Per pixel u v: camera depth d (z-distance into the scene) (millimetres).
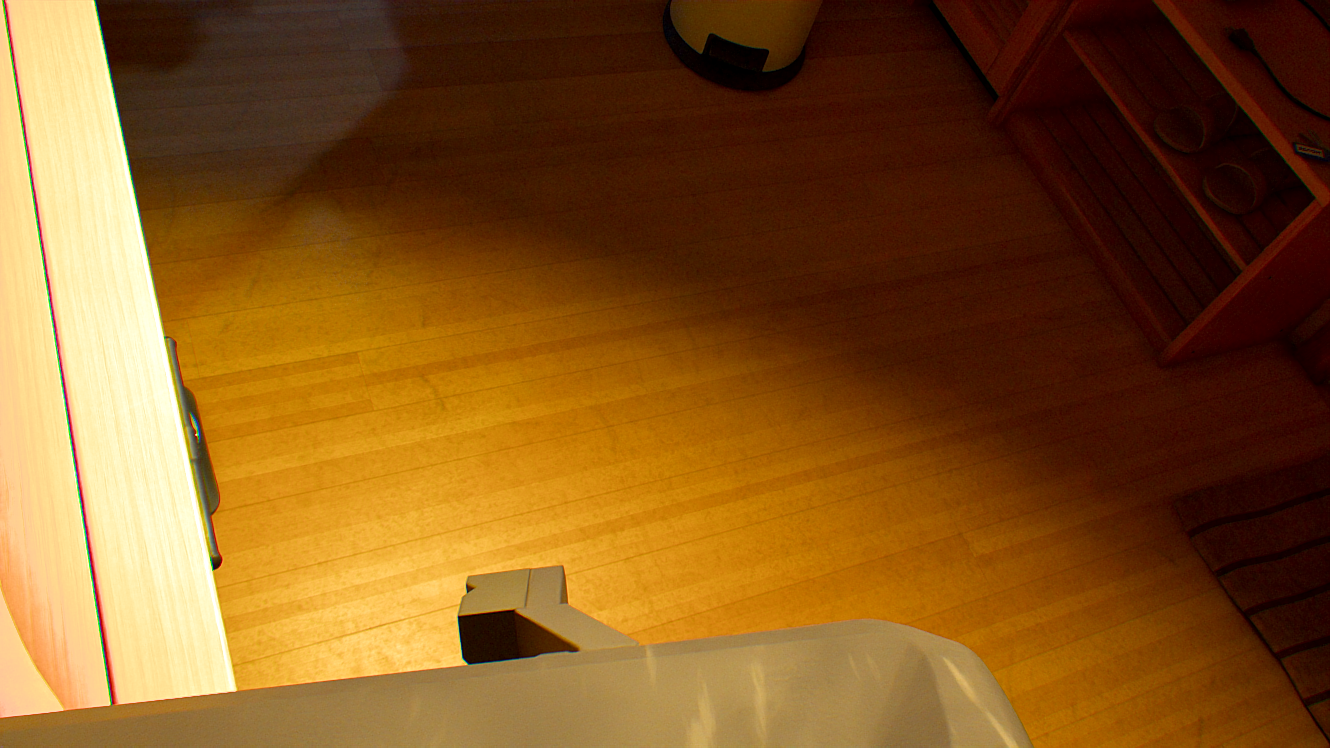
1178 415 1976
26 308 535
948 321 1955
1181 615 1737
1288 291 1958
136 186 1670
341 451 1520
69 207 571
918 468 1761
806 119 2155
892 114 2232
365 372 1597
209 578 487
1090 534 1778
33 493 487
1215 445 1959
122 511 493
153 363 536
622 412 1674
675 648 135
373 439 1542
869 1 2426
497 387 1641
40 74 613
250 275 1636
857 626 137
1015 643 1631
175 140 1735
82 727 127
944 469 1773
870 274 1969
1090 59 2072
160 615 473
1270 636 1740
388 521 1482
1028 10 2125
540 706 125
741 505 1638
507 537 1514
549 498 1563
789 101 2171
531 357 1686
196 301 1589
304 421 1530
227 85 1824
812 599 1584
